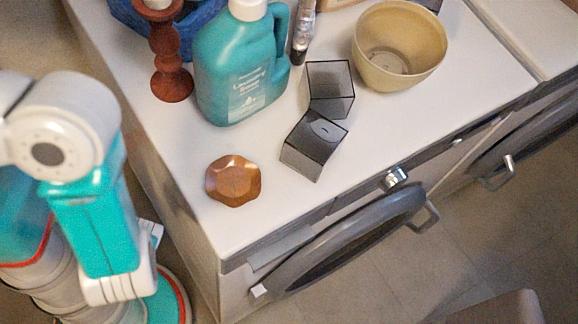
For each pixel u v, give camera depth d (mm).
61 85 488
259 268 935
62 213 528
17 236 591
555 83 1111
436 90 1009
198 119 938
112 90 1104
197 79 844
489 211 1993
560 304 1875
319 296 1805
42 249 658
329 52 1024
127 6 1014
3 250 596
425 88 1009
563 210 2022
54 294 926
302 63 997
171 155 905
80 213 533
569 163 2107
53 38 1323
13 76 490
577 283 1912
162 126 926
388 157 942
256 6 718
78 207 520
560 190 2056
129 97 944
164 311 1596
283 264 1184
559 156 2117
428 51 980
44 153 472
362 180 925
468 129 1034
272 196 891
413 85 934
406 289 1843
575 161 2113
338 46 1032
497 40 1071
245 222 868
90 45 1048
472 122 1016
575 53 1072
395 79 901
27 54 1324
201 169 899
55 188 506
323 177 914
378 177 966
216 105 863
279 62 909
